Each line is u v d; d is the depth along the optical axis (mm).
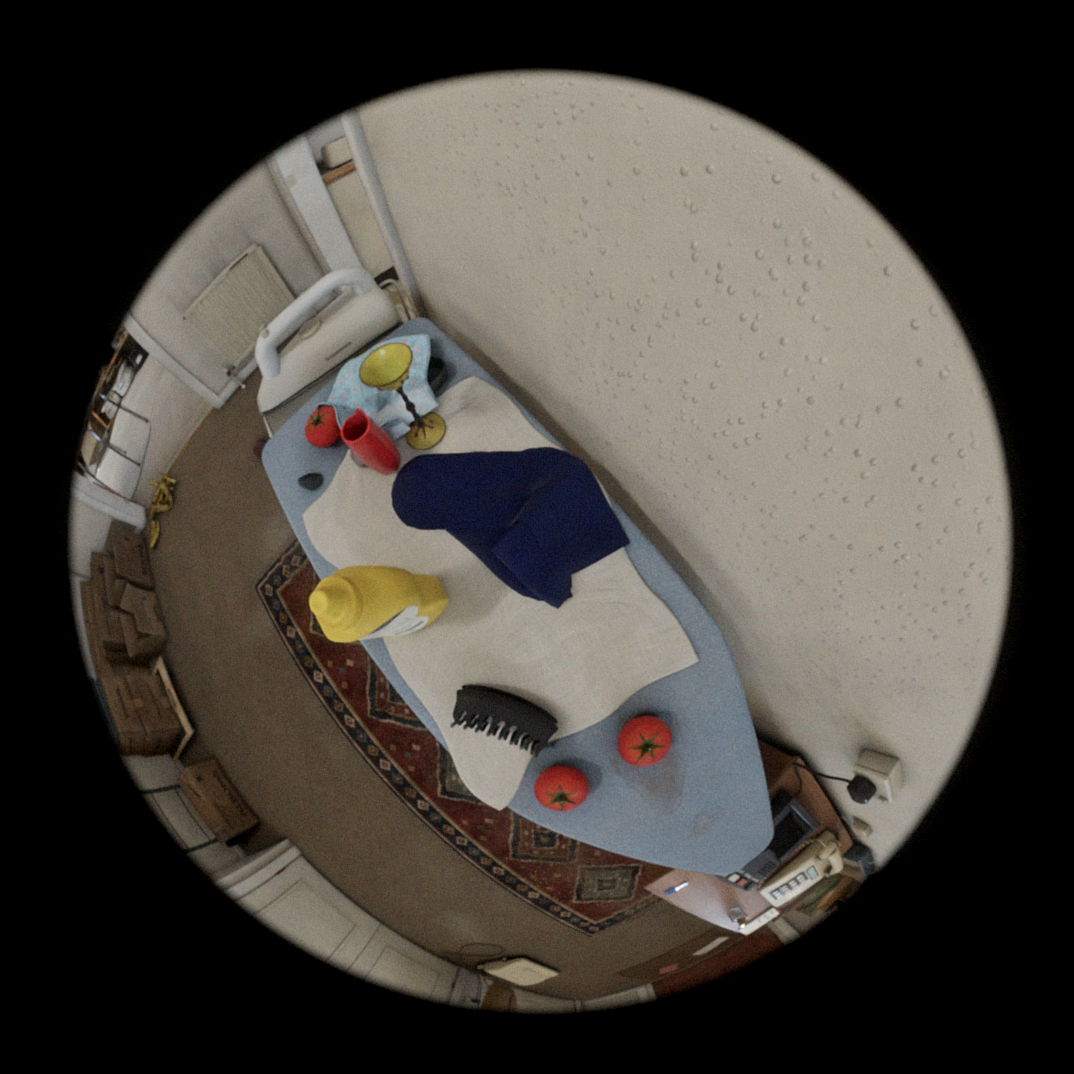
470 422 464
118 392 1551
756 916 411
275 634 1262
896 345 87
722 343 196
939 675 138
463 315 507
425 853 1092
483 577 429
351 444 357
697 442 300
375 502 448
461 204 262
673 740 391
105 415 1540
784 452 216
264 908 434
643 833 367
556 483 430
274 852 896
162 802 594
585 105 83
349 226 1027
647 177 124
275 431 492
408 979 531
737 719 392
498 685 406
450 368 481
